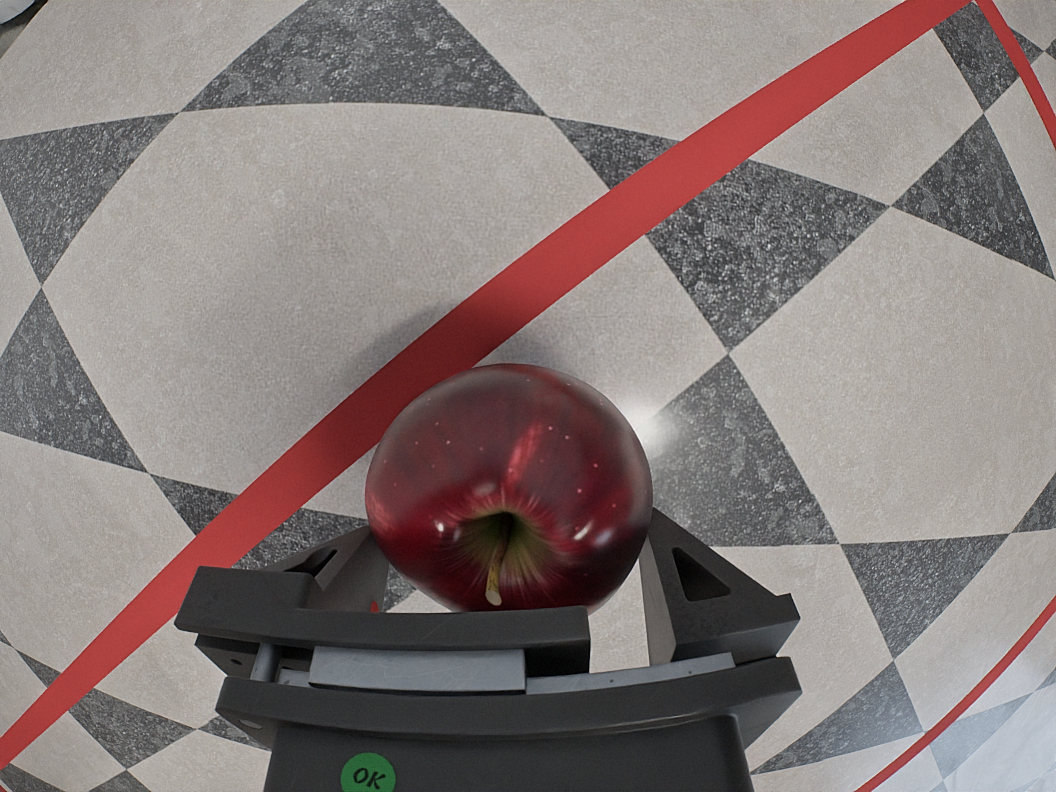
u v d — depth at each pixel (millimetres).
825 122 180
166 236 175
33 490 186
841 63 176
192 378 184
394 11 167
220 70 166
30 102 159
